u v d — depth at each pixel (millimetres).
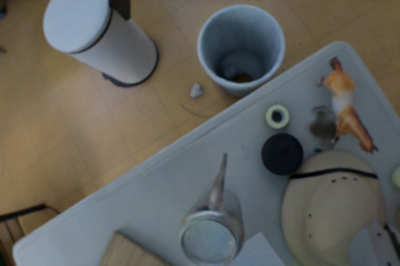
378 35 1266
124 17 1024
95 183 1500
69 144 1545
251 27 1115
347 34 1297
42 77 1612
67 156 1543
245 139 637
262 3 1386
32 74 1629
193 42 1442
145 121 1464
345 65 603
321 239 487
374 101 586
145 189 674
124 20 1036
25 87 1634
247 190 630
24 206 1588
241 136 639
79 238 701
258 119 634
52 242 717
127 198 681
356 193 474
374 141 582
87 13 892
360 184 492
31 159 1594
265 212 619
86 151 1521
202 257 459
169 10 1478
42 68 1616
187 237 458
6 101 1661
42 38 1633
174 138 1430
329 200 490
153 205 668
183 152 662
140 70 1350
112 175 1483
